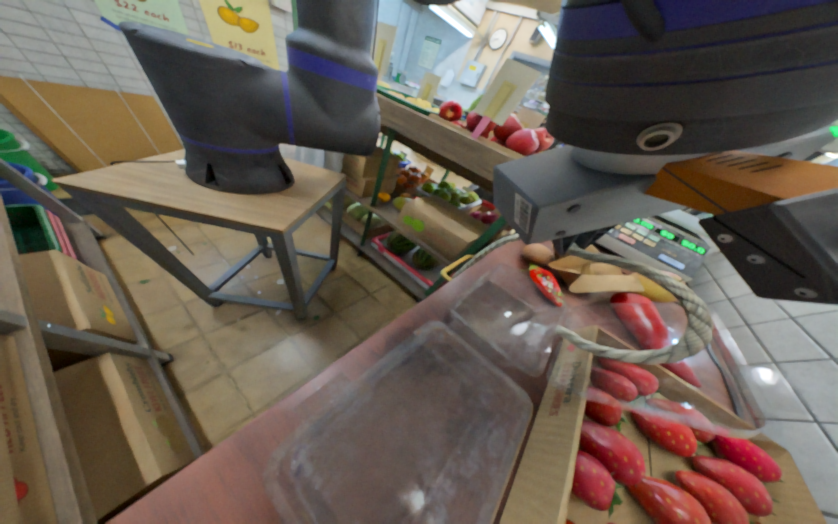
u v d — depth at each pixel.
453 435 0.155
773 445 0.190
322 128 0.416
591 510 0.141
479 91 4.757
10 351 0.318
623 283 0.309
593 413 0.175
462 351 0.208
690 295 0.148
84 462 0.378
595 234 0.185
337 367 0.166
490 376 0.197
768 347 0.318
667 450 0.175
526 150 0.504
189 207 0.391
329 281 1.099
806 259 0.061
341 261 1.225
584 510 0.140
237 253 1.063
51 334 0.384
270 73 0.355
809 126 0.064
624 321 0.311
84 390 0.439
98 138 1.061
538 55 3.900
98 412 0.423
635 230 0.513
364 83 0.387
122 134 1.100
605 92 0.070
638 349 0.287
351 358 0.174
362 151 0.498
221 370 0.711
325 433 0.136
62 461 0.270
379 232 1.302
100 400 0.435
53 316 0.484
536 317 0.275
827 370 0.259
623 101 0.068
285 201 0.487
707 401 0.206
